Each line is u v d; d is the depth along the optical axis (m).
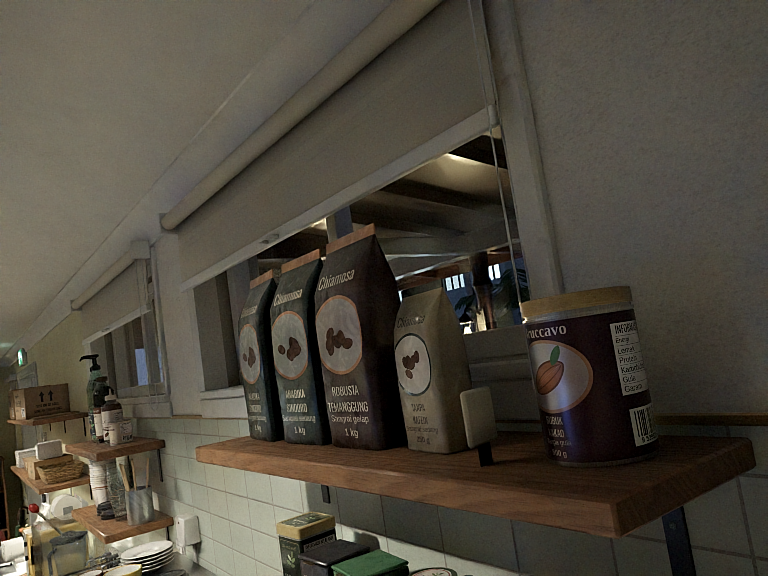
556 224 0.709
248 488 1.500
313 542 0.995
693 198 0.580
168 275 1.928
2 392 6.964
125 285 2.266
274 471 0.863
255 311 1.073
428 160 0.829
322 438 0.903
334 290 0.845
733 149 0.548
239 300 1.749
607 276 0.659
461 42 0.773
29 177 1.526
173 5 0.918
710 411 0.579
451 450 0.682
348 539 1.129
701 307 0.580
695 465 0.488
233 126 1.331
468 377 0.709
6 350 6.027
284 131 1.132
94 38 0.972
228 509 1.620
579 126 0.676
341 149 1.012
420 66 0.842
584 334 0.526
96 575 1.631
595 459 0.518
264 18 0.987
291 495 1.310
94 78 1.095
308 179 1.107
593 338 0.524
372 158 0.943
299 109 1.055
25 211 1.789
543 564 0.753
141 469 2.351
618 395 0.519
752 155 0.536
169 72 1.114
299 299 0.936
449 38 0.792
